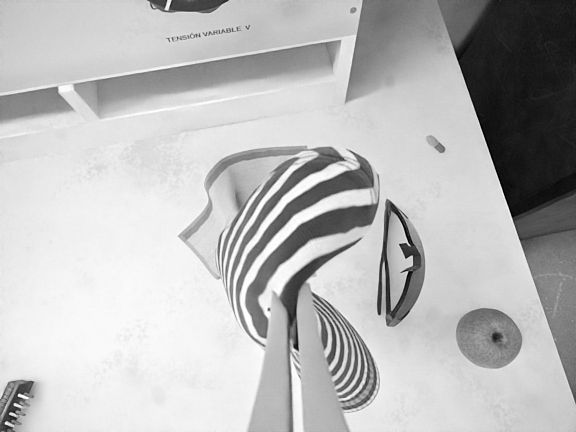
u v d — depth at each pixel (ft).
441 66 1.843
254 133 1.746
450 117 1.781
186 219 1.648
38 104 1.585
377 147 1.740
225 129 1.748
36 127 1.559
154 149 1.720
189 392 1.489
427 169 1.719
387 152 1.735
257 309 0.396
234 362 1.517
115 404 1.474
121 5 1.151
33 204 1.652
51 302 1.558
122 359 1.512
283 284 0.320
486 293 1.596
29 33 1.172
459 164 1.728
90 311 1.553
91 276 1.585
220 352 1.525
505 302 1.589
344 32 1.407
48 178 1.680
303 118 1.767
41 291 1.568
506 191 2.731
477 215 1.674
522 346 1.549
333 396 0.241
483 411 1.490
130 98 1.599
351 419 1.476
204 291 1.579
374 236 1.644
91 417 1.462
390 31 1.884
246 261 0.405
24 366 1.500
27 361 1.505
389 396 1.497
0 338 1.523
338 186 0.379
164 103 1.596
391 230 1.652
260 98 1.637
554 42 2.085
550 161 2.274
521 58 2.347
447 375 1.519
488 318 1.403
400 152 1.736
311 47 1.670
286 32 1.356
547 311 4.512
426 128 1.766
